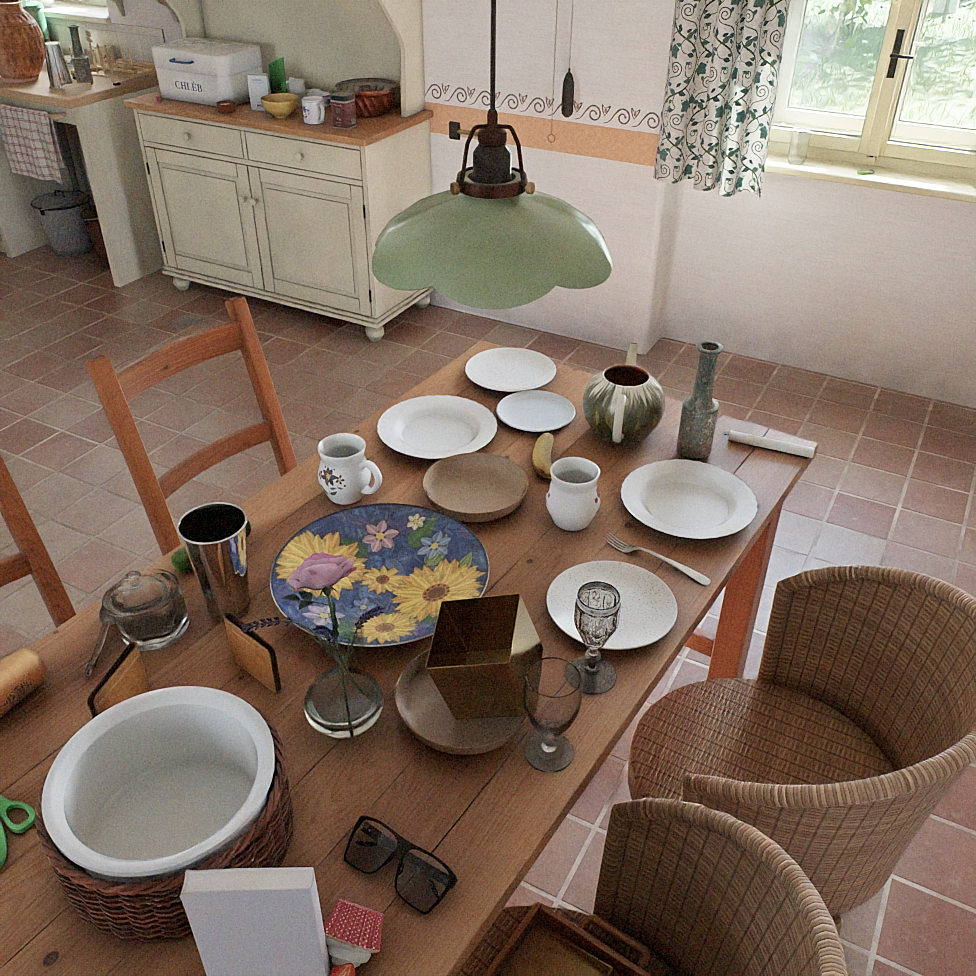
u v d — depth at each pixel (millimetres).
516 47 3528
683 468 1831
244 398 3630
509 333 4092
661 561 1636
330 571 1245
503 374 2171
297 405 3586
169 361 2010
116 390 1890
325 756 1294
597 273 969
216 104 3766
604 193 3653
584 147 3596
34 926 1095
